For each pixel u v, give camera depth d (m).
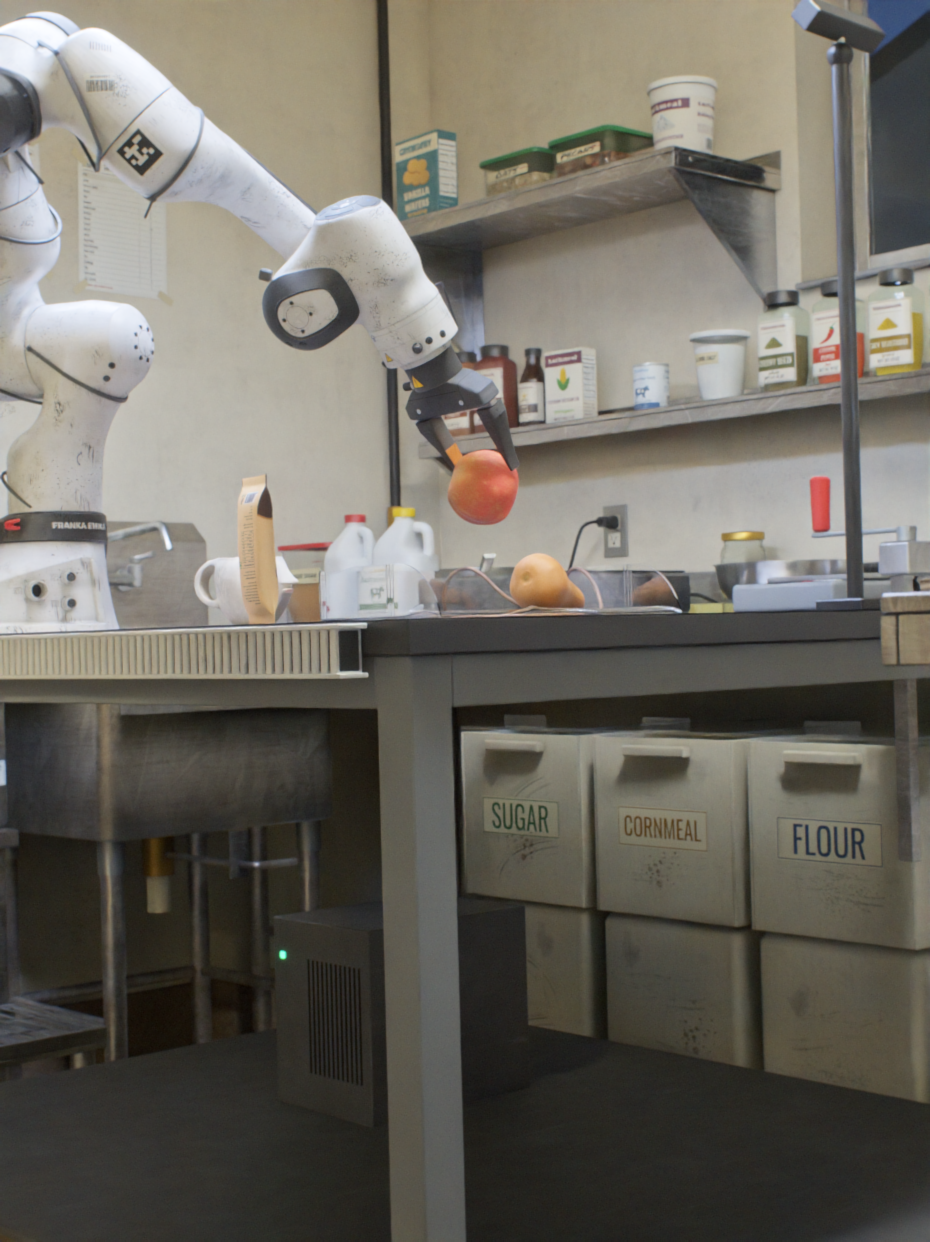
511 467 2.047
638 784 3.151
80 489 2.167
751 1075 2.695
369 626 1.514
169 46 4.038
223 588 2.331
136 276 3.964
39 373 2.159
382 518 4.407
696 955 3.061
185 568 3.964
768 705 3.793
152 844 3.563
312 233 1.973
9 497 2.179
